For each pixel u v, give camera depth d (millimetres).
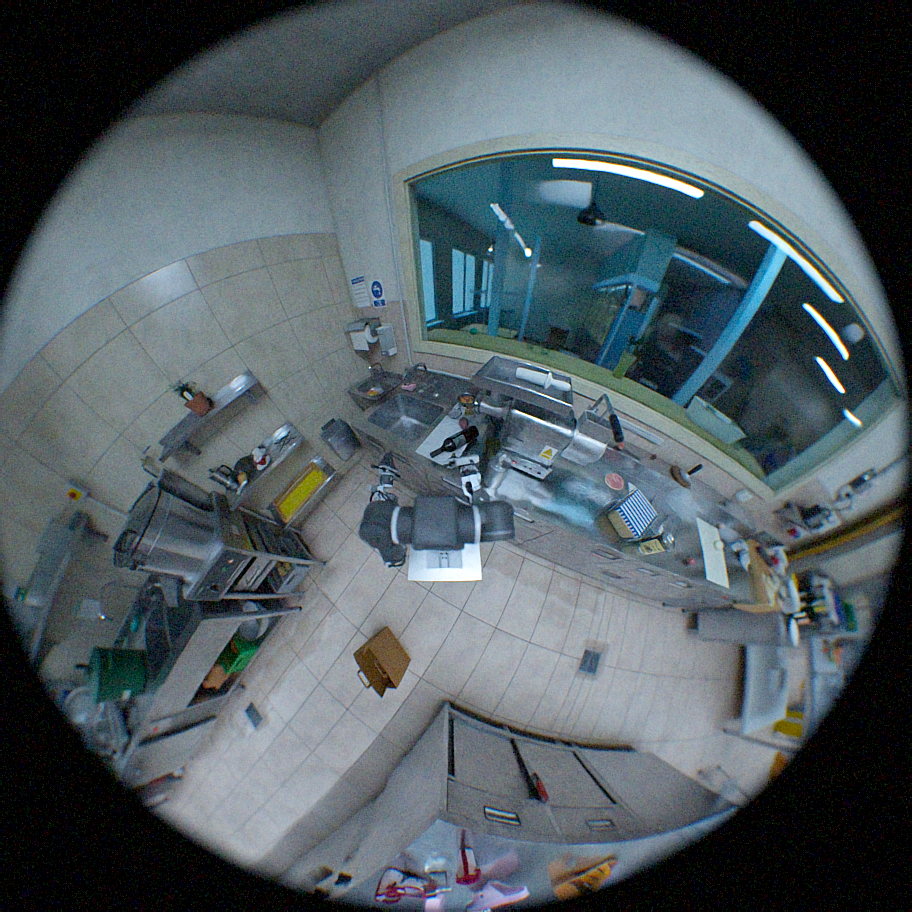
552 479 775
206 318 354
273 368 819
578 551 732
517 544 1145
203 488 574
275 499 1102
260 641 554
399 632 898
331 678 593
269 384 836
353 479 1793
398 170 296
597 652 627
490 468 668
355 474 1836
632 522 493
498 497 734
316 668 621
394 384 1453
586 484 739
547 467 702
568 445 585
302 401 1111
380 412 1226
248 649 443
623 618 736
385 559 446
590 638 716
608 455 765
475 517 363
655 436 622
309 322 888
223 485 643
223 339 481
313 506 1536
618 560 581
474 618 964
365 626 907
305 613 898
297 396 1058
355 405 1625
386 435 1007
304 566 979
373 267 797
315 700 440
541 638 805
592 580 1015
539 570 1153
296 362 945
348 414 1589
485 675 676
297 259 581
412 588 1123
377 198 432
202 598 291
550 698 481
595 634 726
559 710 398
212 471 572
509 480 787
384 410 1256
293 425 1111
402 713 482
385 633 835
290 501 1135
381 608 1009
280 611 721
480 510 380
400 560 499
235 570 481
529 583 1096
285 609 774
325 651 728
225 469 703
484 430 1009
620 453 713
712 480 455
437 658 776
